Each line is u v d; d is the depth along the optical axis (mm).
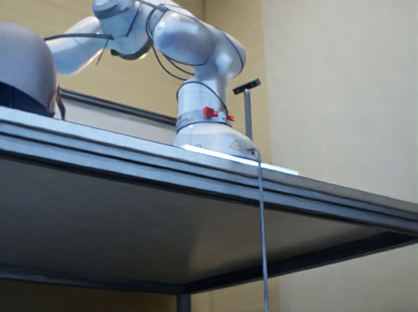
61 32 2711
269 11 2788
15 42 1231
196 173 1138
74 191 1281
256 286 2509
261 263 2121
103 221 1522
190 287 2479
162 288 2464
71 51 1621
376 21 2212
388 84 2113
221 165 1167
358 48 2268
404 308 1880
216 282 2345
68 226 1565
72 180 1211
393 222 1465
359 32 2278
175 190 1137
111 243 1763
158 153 1086
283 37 2666
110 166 1029
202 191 1147
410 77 2034
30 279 2127
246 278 2190
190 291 2456
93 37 1596
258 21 2847
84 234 1652
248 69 2843
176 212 1455
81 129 1004
